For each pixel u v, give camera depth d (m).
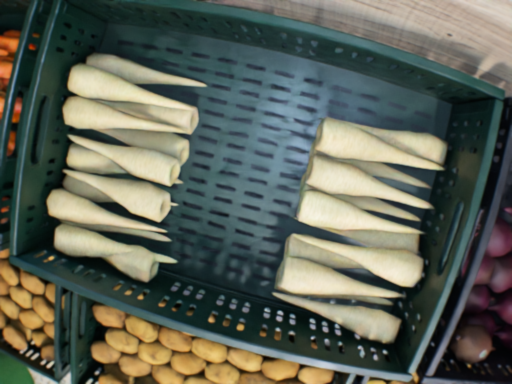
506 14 0.371
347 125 0.511
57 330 0.770
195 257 0.638
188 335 0.818
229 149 0.610
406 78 0.507
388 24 0.477
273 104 0.595
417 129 0.591
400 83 0.553
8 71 0.546
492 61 0.463
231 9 0.429
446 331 0.458
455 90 0.475
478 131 0.454
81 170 0.596
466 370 0.497
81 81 0.522
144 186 0.545
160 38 0.596
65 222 0.607
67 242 0.547
